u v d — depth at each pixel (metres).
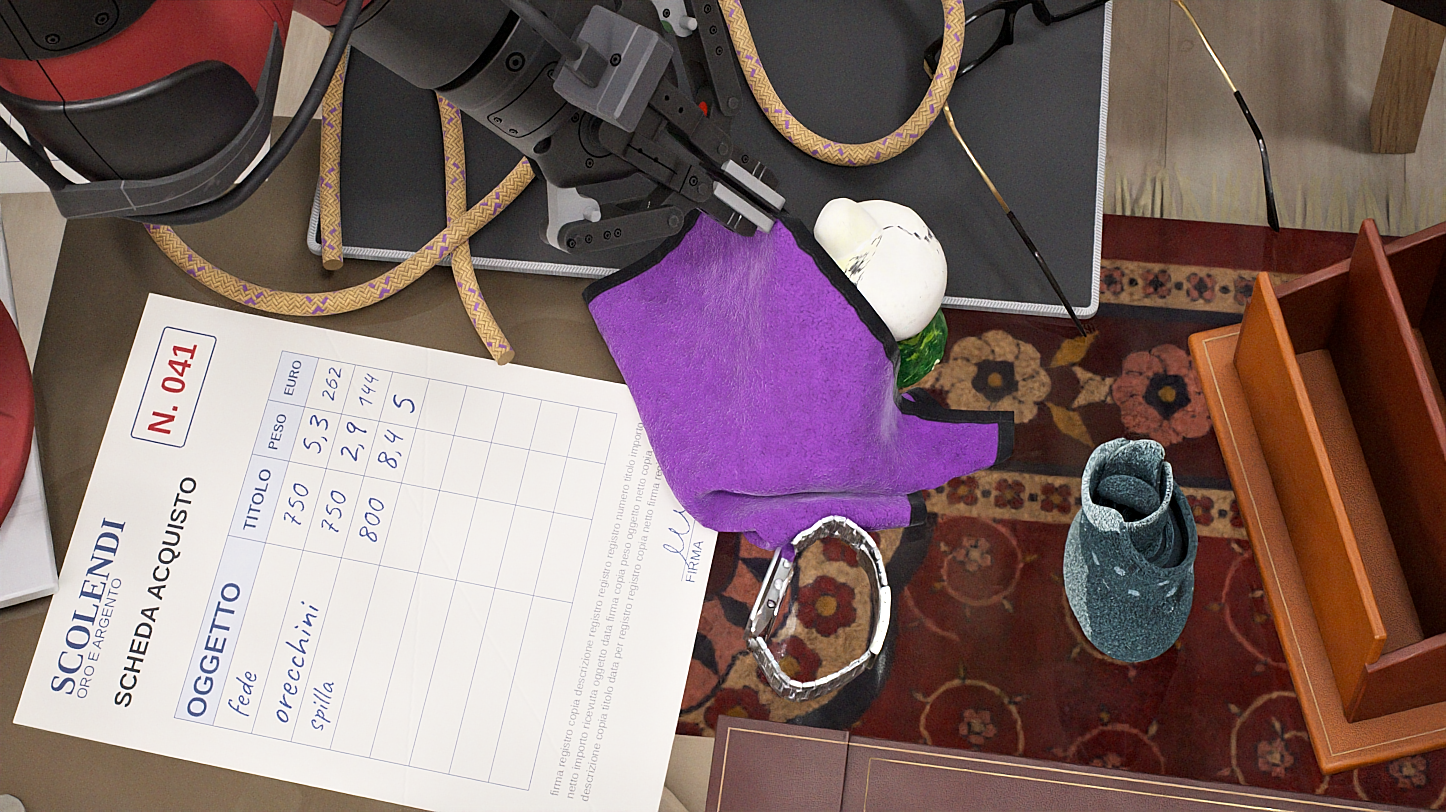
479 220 1.386
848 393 1.297
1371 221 1.266
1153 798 1.263
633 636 1.309
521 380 1.371
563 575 1.324
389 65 1.173
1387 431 1.286
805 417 1.298
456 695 1.300
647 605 1.315
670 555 1.326
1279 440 1.298
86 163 1.020
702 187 1.256
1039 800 1.264
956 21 1.390
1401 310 1.246
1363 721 1.272
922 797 1.266
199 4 0.998
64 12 0.938
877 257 1.298
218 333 1.386
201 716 1.299
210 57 1.005
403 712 1.297
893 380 1.318
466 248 1.389
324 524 1.340
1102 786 1.266
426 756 1.287
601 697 1.296
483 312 1.376
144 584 1.329
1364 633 1.221
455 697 1.300
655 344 1.359
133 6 0.952
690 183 1.254
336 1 1.134
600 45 1.144
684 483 1.316
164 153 1.015
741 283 1.325
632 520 1.335
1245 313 1.316
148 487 1.350
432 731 1.293
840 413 1.298
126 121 0.990
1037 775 1.269
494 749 1.288
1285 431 1.286
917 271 1.298
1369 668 1.227
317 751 1.290
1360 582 1.218
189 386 1.373
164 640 1.316
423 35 1.151
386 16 1.142
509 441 1.356
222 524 1.341
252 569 1.331
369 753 1.289
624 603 1.316
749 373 1.315
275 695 1.303
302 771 1.286
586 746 1.286
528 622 1.315
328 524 1.340
